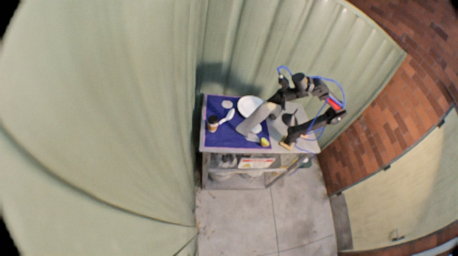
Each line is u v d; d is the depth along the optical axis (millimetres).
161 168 278
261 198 1776
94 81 75
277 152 965
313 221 1670
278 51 934
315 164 2202
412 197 673
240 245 1404
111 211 59
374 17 1024
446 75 339
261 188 1823
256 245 1426
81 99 63
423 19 386
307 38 845
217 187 1707
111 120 105
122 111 123
